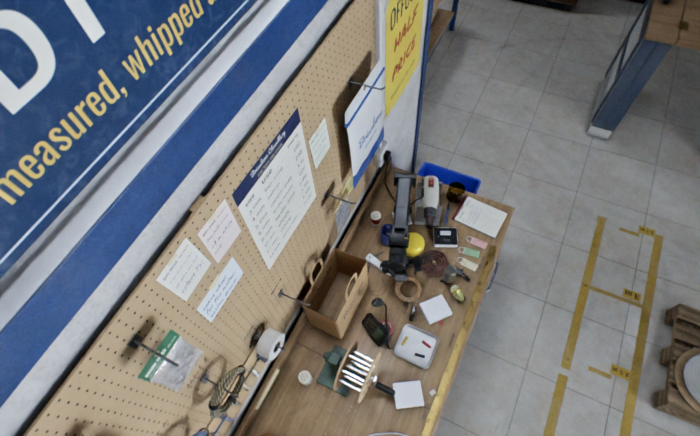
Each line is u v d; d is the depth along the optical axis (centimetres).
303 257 154.9
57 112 59.5
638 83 280.7
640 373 243.6
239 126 94.1
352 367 155.4
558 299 268.7
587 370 246.7
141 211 75.0
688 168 309.0
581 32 389.7
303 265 157.9
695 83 348.6
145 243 80.4
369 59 143.9
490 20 408.2
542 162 321.6
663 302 262.7
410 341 176.0
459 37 399.6
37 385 69.4
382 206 210.2
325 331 180.2
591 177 311.6
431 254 194.4
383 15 146.7
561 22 398.7
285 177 118.6
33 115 56.7
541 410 238.3
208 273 100.3
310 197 140.3
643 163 314.1
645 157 316.6
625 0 407.2
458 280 187.9
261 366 154.2
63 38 56.7
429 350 173.6
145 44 68.5
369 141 153.9
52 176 62.2
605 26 391.2
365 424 162.2
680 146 319.0
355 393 168.0
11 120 54.5
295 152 118.7
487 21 407.8
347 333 180.1
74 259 65.8
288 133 111.1
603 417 234.2
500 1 421.4
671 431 228.4
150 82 72.0
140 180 72.2
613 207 298.0
